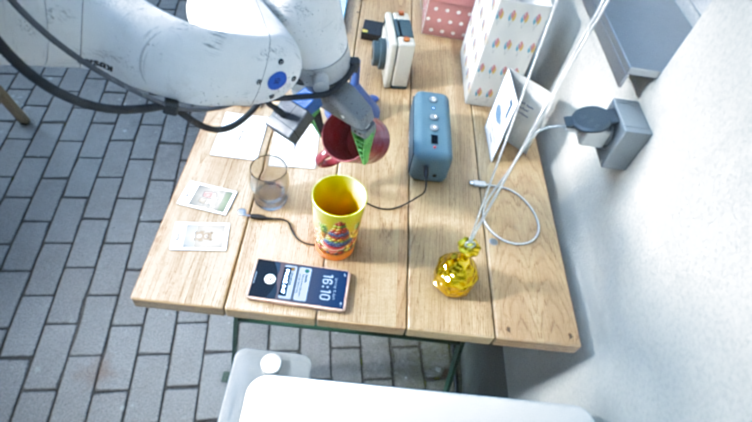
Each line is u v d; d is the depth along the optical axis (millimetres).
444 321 727
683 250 579
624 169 721
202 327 1464
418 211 853
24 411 1265
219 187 830
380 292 744
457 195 887
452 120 1016
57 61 371
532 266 808
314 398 654
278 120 586
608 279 734
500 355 1157
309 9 468
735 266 500
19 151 1795
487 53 955
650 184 659
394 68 1018
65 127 1896
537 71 1137
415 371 1458
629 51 687
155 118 1985
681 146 605
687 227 577
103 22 363
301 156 898
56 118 1919
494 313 746
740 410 472
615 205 739
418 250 801
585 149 856
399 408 659
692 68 601
